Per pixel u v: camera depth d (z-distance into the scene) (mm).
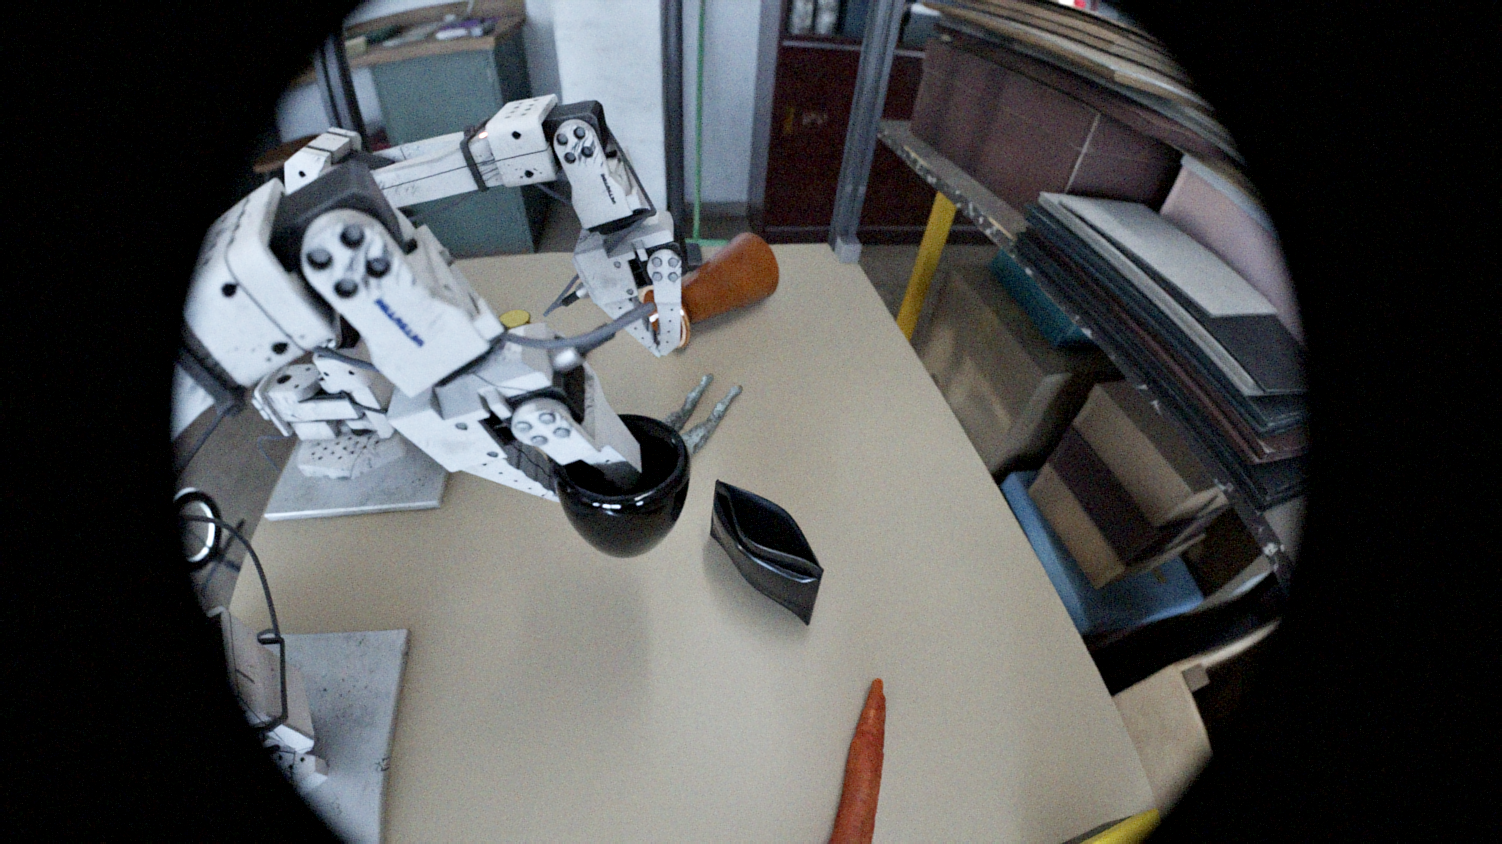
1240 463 313
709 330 563
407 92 1537
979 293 910
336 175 122
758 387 503
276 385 352
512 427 180
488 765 269
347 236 112
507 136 236
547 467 249
